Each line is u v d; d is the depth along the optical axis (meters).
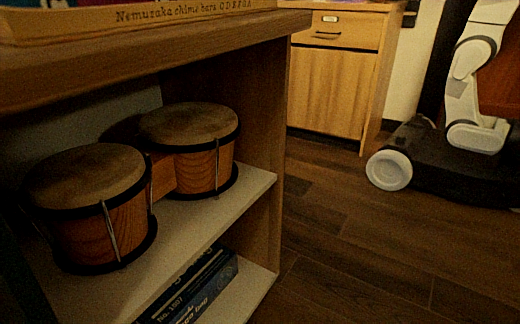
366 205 1.402
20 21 0.250
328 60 1.660
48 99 0.238
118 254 0.486
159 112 0.691
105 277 0.500
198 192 0.666
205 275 0.833
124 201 0.452
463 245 1.181
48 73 0.233
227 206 0.657
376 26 1.468
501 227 1.268
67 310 0.449
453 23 1.644
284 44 0.614
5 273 0.276
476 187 1.301
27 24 0.254
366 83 1.605
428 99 1.862
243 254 0.992
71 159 0.507
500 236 1.224
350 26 1.530
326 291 1.013
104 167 0.484
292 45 1.753
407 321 0.917
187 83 0.802
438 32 1.694
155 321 0.719
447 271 1.075
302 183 1.559
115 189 0.444
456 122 1.384
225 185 0.691
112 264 0.499
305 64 1.738
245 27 0.430
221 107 0.718
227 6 0.464
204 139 0.591
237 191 0.705
